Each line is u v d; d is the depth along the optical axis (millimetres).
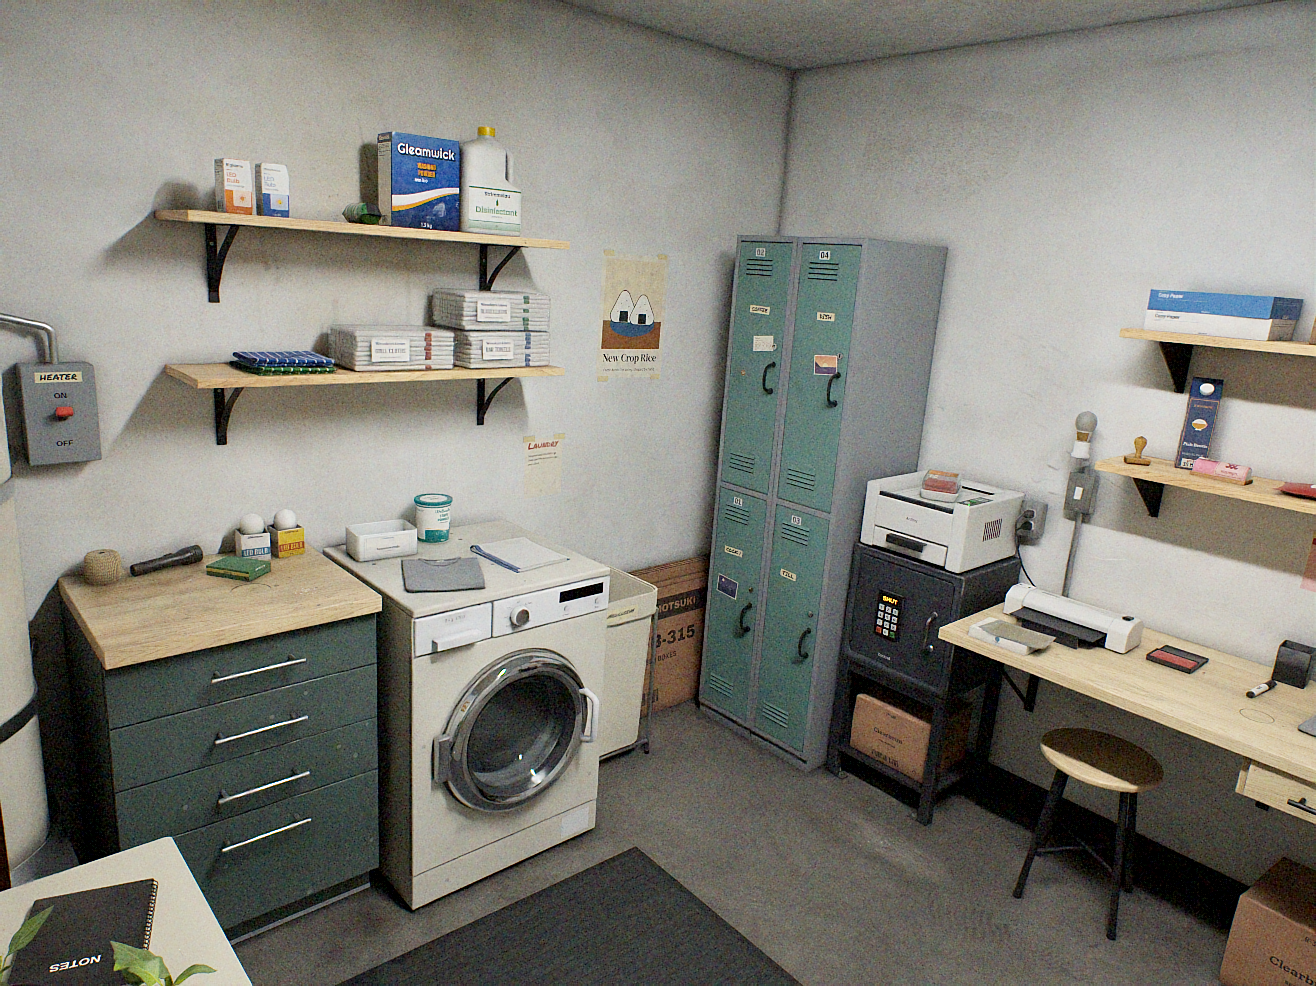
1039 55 2688
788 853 2682
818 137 3315
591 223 2914
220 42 2105
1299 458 2313
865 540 2906
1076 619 2511
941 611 2731
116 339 2100
